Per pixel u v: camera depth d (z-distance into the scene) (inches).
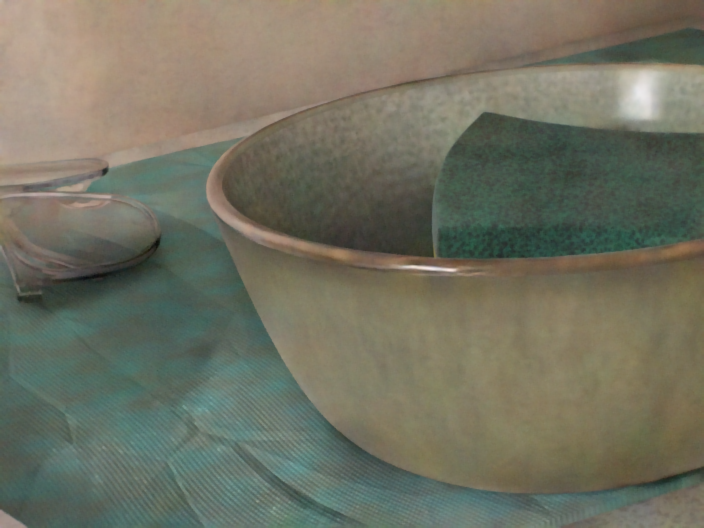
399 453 17.68
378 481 19.20
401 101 21.72
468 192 18.09
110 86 32.94
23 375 23.00
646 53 35.99
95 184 30.81
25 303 25.58
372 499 18.78
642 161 18.55
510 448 16.86
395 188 21.64
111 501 19.34
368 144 21.50
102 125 33.04
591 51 36.55
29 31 31.88
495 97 22.00
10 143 32.19
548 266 15.52
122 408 21.71
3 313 25.28
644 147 18.83
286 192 20.46
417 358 16.47
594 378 16.18
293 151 20.71
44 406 21.98
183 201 29.53
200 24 33.59
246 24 34.09
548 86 21.97
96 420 21.44
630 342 15.97
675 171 18.33
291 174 20.61
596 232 17.40
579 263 15.49
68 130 32.72
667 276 15.62
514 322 15.87
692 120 21.35
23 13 31.74
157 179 30.79
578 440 16.69
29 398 22.27
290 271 16.84
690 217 17.47
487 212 17.71
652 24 38.89
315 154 20.98
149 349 23.45
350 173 21.31
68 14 32.18
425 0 36.04
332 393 17.69
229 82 34.19
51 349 23.78
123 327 24.31
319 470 19.59
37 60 32.08
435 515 18.24
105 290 25.78
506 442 16.81
